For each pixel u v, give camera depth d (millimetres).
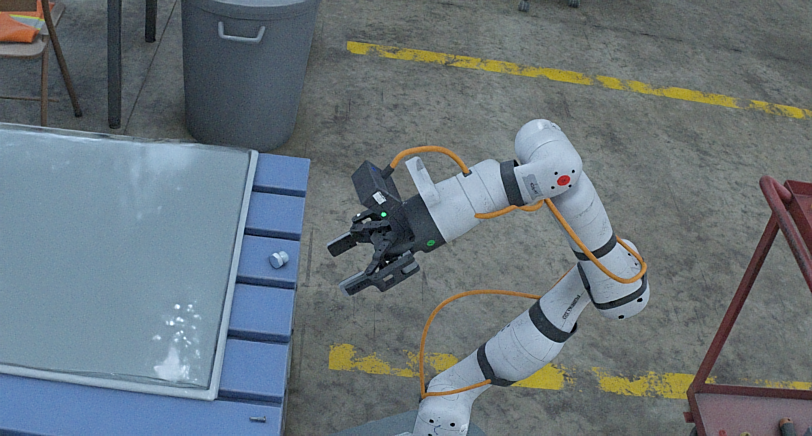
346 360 2617
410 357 2661
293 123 3376
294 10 2963
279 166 2290
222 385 1735
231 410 1693
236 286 1946
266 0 2922
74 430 1598
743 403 2472
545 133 1265
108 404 1656
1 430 1576
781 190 2012
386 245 1273
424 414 1691
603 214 1359
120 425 1625
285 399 1950
